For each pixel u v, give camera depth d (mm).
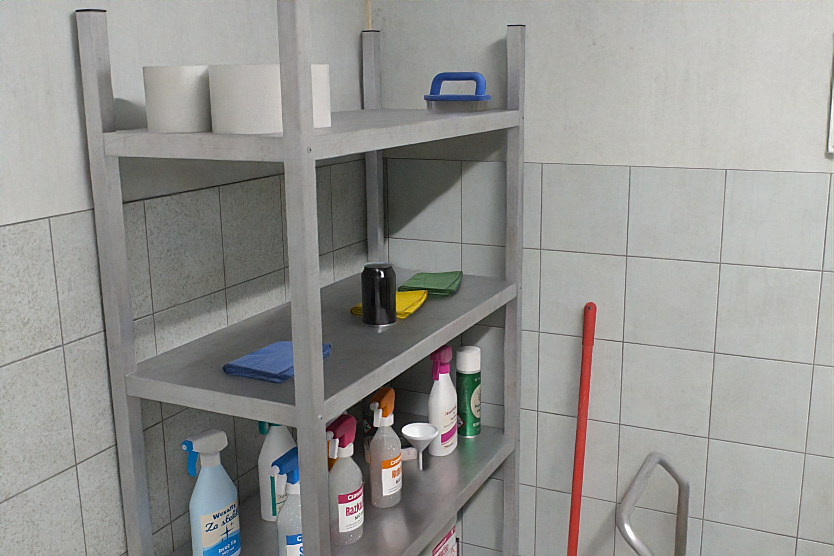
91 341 1405
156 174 1516
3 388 1261
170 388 1385
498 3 1968
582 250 1993
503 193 2049
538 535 2197
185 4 1544
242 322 1722
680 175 1863
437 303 1844
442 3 2026
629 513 1659
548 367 2090
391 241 2208
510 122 1897
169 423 1590
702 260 1880
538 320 2076
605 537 2116
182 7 1537
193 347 1566
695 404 1951
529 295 2073
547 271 2041
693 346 1926
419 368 2249
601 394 2045
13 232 1254
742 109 1789
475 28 2004
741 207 1822
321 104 1379
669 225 1895
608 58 1887
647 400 1998
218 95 1255
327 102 1394
